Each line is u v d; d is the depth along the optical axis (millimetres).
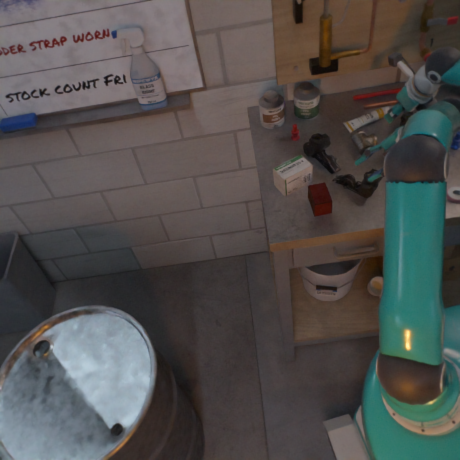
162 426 1293
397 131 976
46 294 2209
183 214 2036
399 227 672
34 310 2079
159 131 1668
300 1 1146
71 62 1417
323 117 1523
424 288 669
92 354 1291
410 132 696
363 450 1542
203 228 2124
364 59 1355
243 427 1792
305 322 1837
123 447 1134
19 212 1944
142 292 2259
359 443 1558
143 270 2344
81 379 1247
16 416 1207
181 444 1478
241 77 1522
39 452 1140
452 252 1713
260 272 2237
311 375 1884
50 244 2127
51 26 1325
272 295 2147
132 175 1829
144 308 2199
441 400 735
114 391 1213
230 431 1789
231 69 1495
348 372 1871
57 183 1829
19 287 1957
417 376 694
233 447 1751
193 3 1322
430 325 672
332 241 1237
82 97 1516
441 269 678
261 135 1508
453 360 906
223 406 1854
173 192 1923
